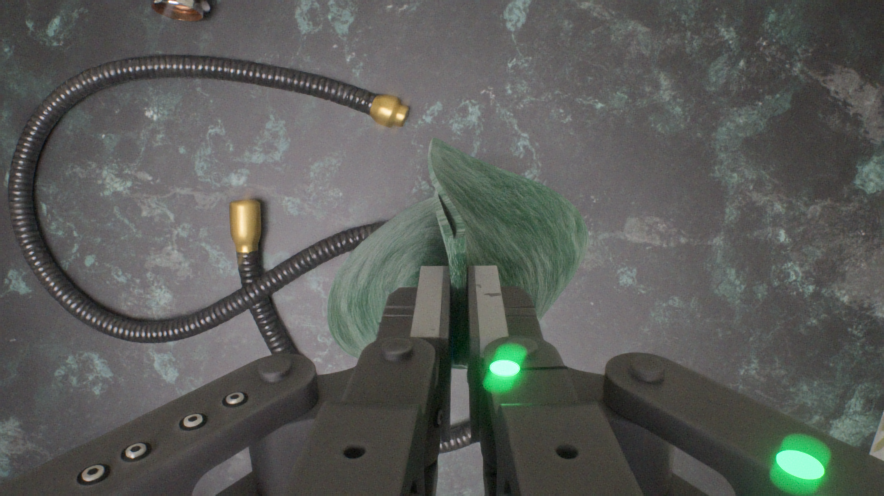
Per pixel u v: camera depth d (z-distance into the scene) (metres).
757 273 0.412
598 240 0.411
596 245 0.411
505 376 0.087
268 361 0.089
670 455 0.087
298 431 0.086
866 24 0.397
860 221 0.408
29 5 0.401
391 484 0.059
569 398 0.082
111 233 0.414
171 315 0.419
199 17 0.393
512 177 0.230
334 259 0.414
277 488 0.089
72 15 0.402
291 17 0.401
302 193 0.411
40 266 0.402
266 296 0.391
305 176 0.410
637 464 0.086
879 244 0.409
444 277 0.126
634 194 0.408
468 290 0.119
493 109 0.404
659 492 0.088
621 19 0.398
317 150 0.408
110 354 0.422
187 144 0.409
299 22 0.401
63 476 0.068
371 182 0.409
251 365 0.091
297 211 0.412
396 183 0.409
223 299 0.393
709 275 0.412
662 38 0.399
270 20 0.401
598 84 0.402
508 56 0.401
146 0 0.401
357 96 0.387
